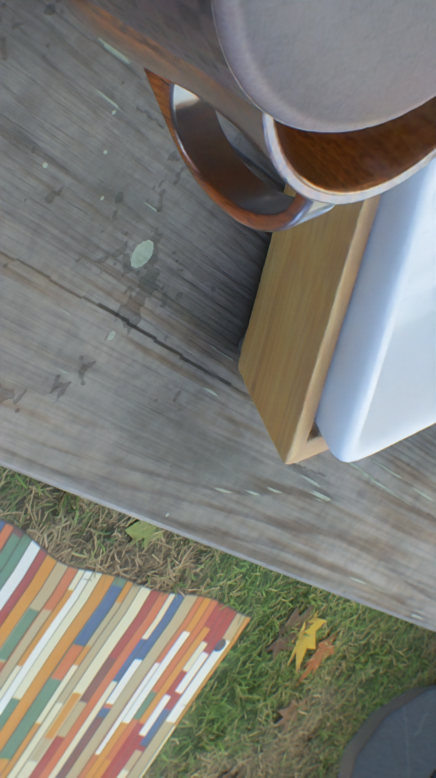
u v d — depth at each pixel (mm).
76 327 508
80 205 481
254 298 563
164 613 2296
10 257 473
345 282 519
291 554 670
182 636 2359
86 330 512
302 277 533
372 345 523
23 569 2021
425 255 574
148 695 2382
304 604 2562
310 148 388
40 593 2070
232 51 225
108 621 2208
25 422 514
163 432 566
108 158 479
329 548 690
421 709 125
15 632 2076
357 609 2703
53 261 486
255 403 562
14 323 488
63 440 531
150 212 504
